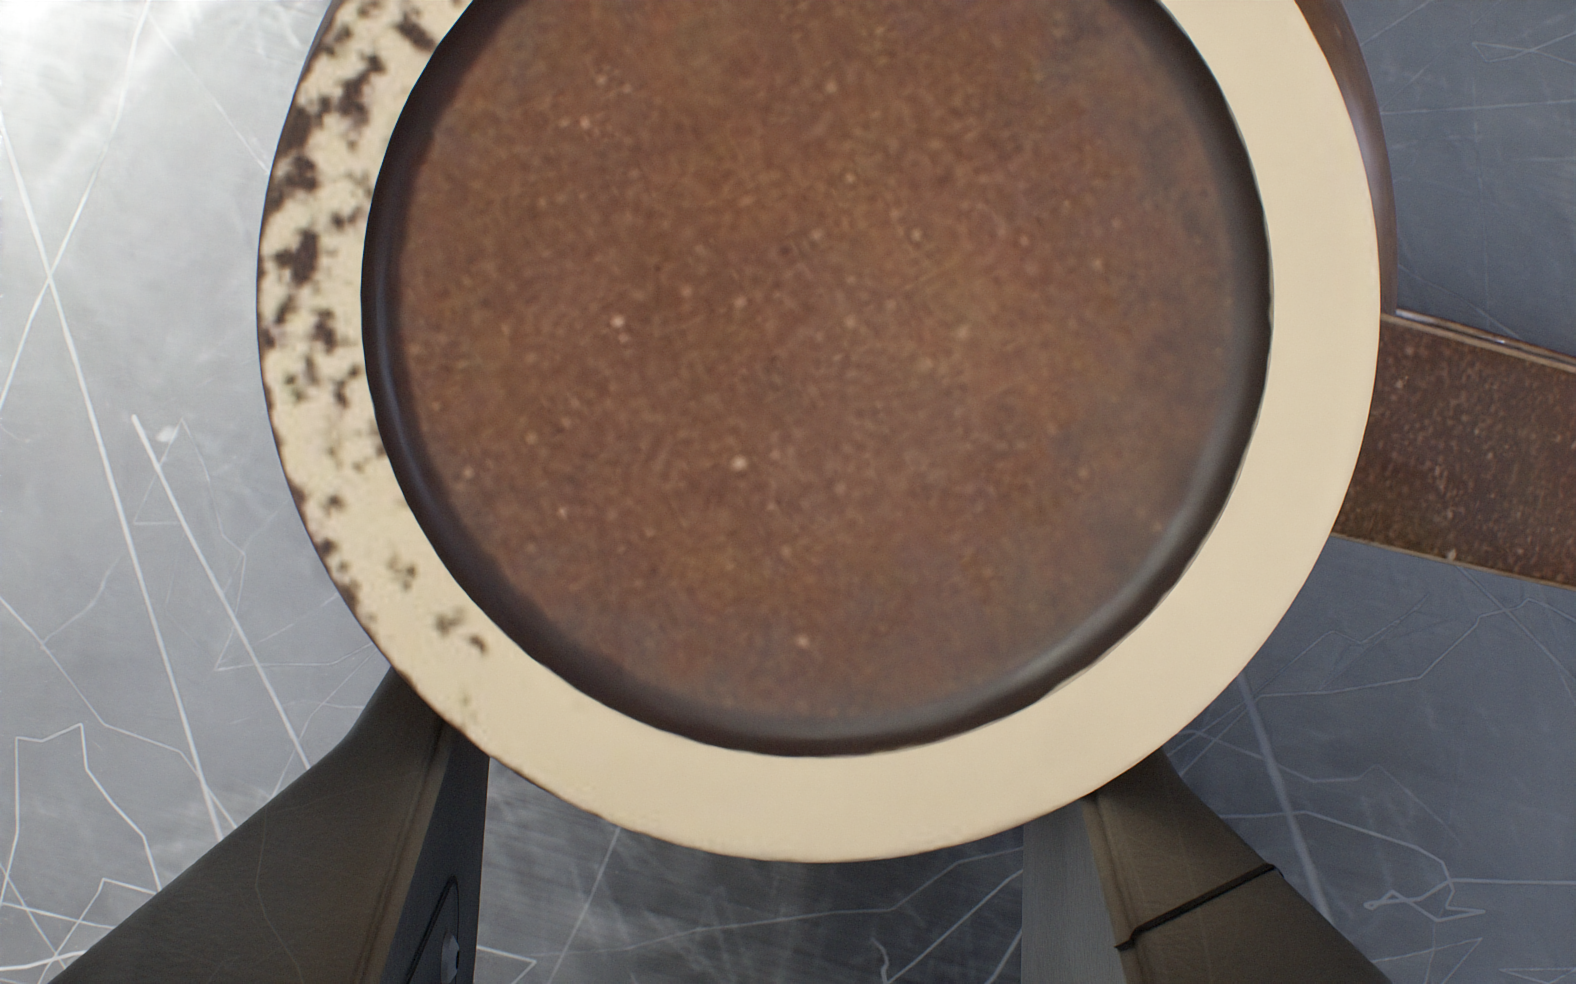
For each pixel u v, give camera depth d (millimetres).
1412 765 358
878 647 254
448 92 250
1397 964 360
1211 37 247
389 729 255
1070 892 255
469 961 273
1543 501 304
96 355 357
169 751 361
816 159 251
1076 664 252
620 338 253
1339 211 248
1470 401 297
